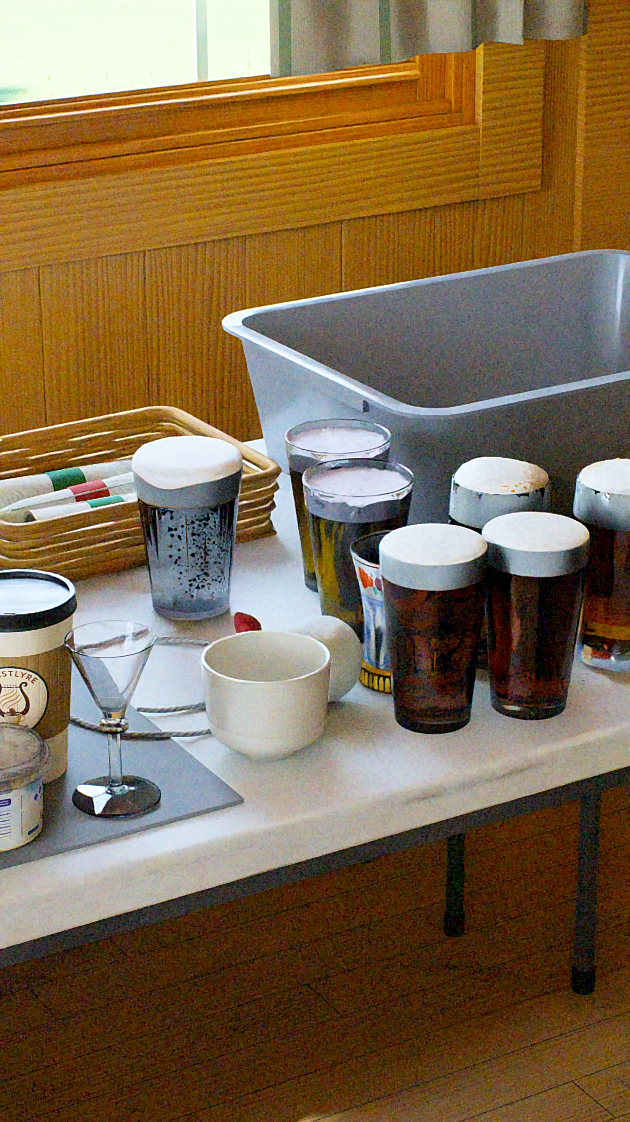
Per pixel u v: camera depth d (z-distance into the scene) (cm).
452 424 220.9
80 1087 276.4
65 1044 284.6
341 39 280.6
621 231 318.5
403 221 302.5
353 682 195.8
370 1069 279.4
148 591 219.6
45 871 172.3
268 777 185.5
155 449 210.9
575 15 293.1
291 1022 288.6
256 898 315.6
